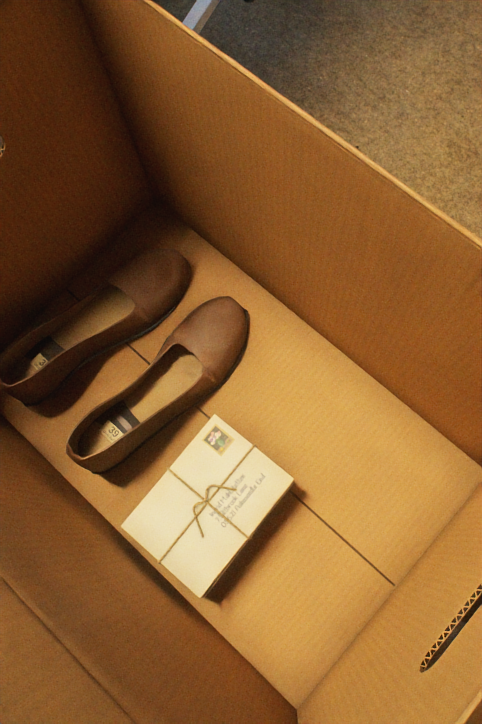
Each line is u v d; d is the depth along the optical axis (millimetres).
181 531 661
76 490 732
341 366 757
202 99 499
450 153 1256
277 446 738
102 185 719
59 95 575
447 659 400
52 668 315
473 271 410
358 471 725
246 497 666
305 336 770
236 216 654
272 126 452
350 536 707
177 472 677
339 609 688
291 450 736
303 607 690
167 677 433
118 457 682
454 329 497
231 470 674
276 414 748
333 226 508
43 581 402
